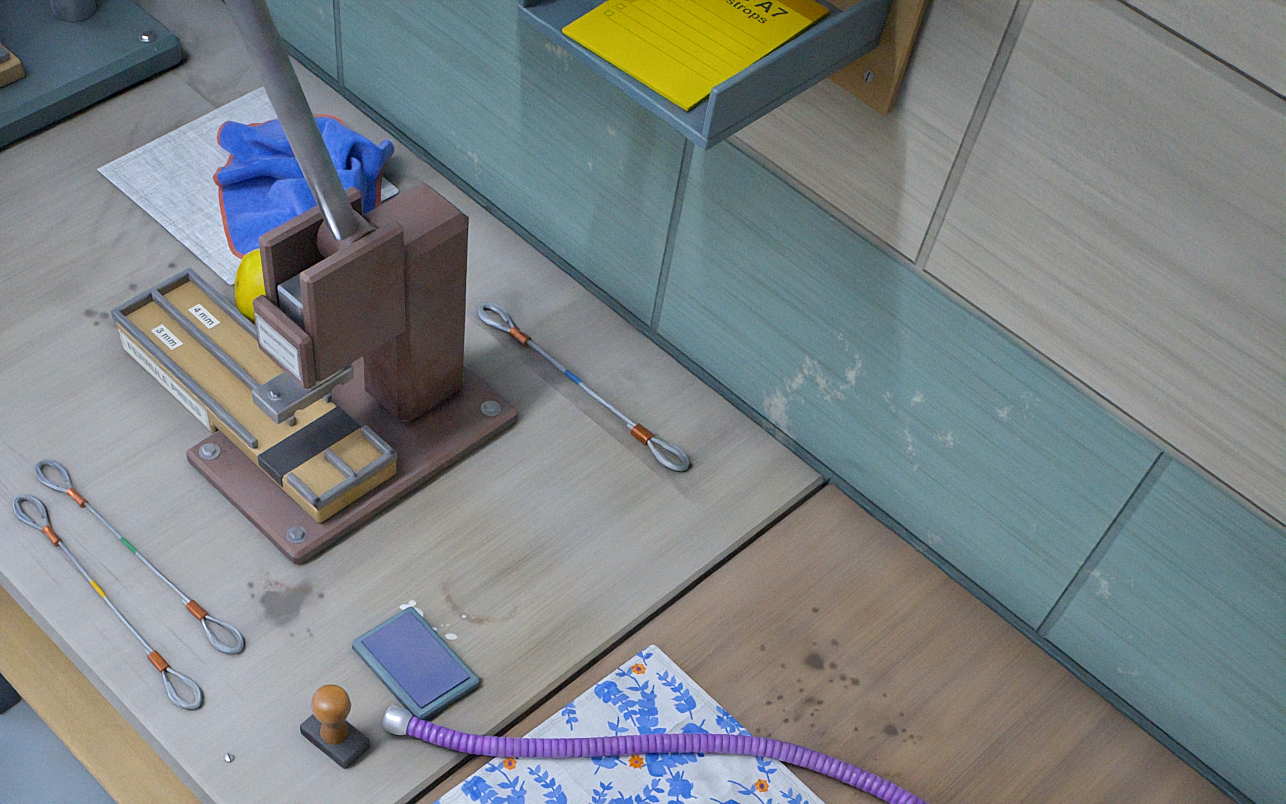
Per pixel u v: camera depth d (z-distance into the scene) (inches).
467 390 46.91
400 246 39.09
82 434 45.73
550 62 45.13
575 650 42.95
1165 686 41.58
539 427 47.17
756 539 46.30
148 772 66.37
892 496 45.44
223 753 40.44
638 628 44.09
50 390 46.53
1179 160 31.67
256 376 45.65
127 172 51.66
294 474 43.81
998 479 41.57
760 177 41.38
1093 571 40.96
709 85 33.35
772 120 39.75
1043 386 38.29
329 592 43.38
